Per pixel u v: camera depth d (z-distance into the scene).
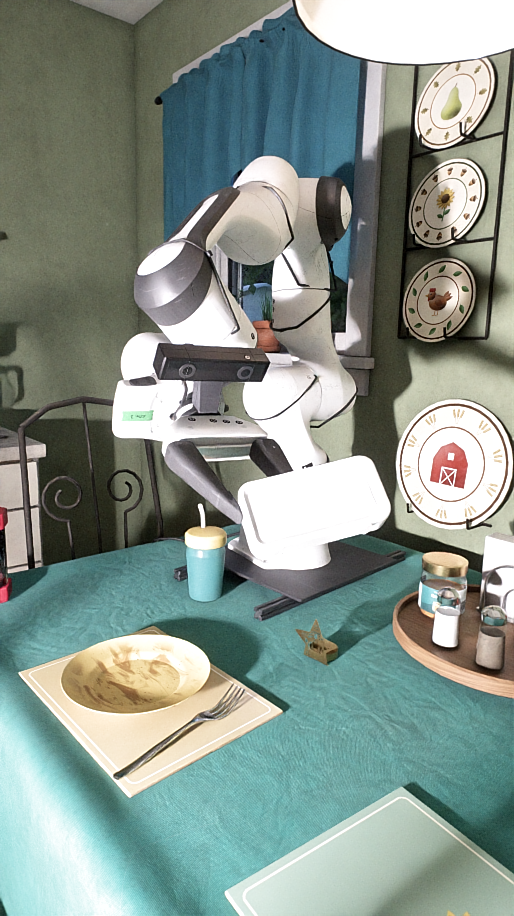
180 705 0.761
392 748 0.696
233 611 1.040
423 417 1.440
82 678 0.794
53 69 2.148
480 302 1.316
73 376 2.376
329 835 0.565
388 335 1.518
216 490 0.541
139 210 2.413
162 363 0.601
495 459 1.296
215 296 0.701
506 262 1.261
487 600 0.990
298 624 0.997
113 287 2.421
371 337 1.561
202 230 0.722
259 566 1.173
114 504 2.581
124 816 0.583
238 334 0.739
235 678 0.833
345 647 0.925
